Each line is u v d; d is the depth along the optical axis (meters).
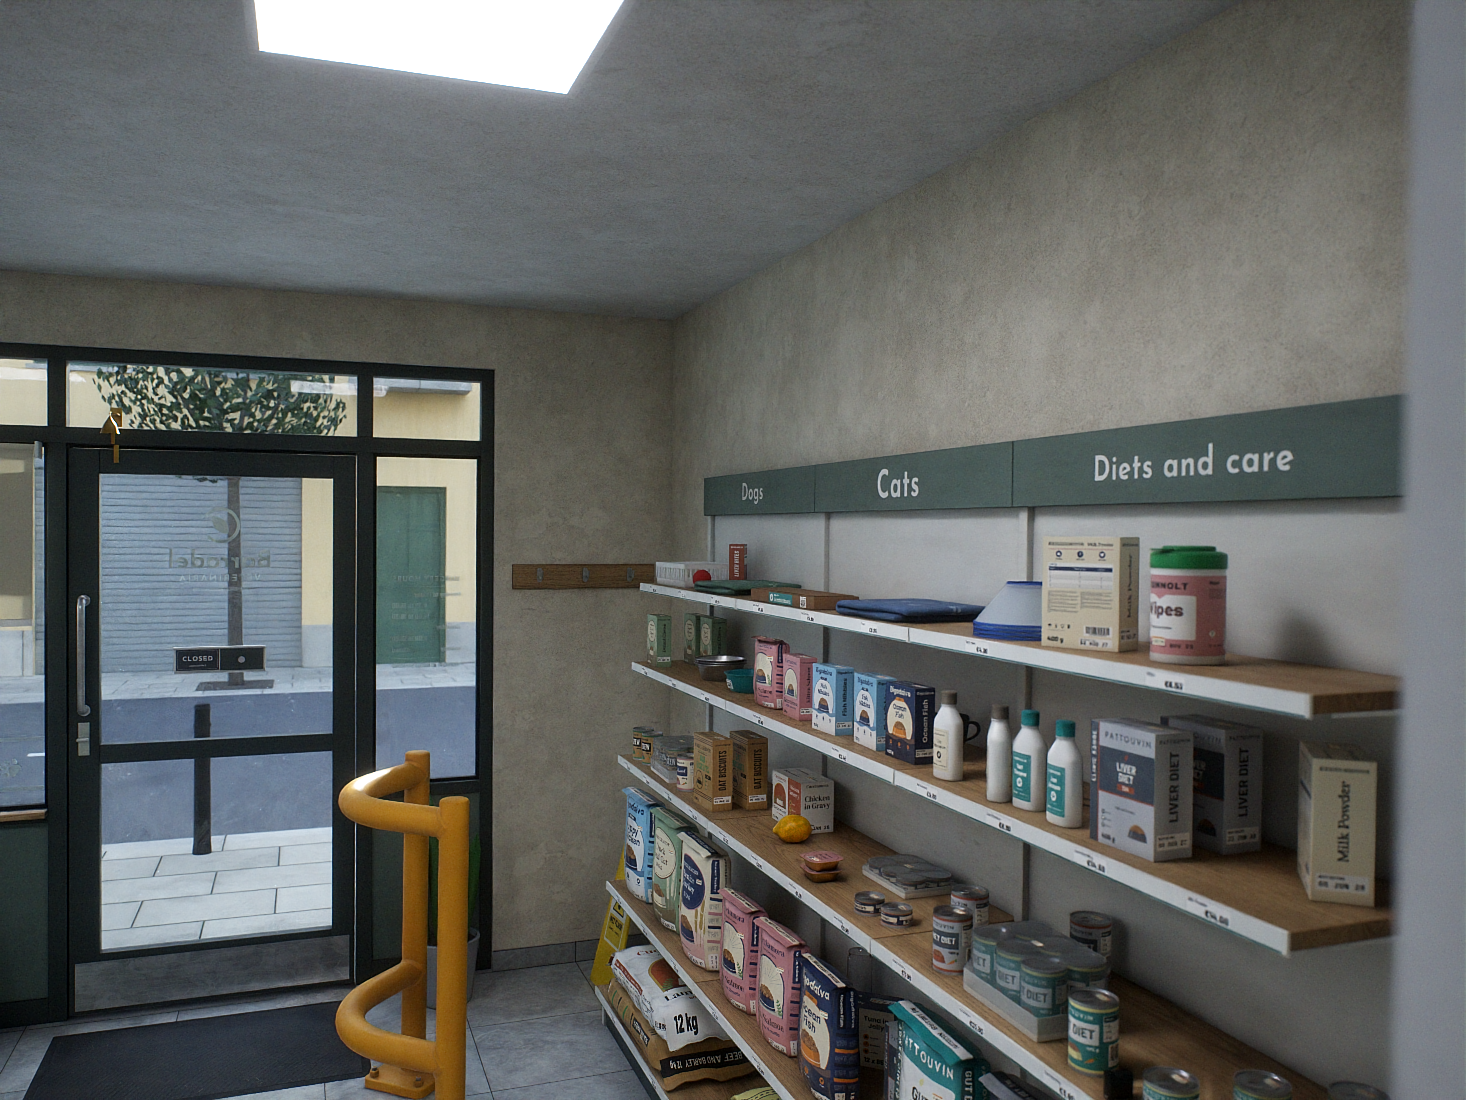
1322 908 1.495
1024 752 2.005
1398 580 1.605
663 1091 3.404
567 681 4.764
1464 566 0.372
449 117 2.501
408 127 2.565
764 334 3.920
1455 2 0.375
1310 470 1.704
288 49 2.065
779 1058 2.797
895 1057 2.506
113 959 4.232
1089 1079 1.736
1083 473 2.201
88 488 4.175
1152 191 2.126
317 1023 4.161
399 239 3.564
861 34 2.065
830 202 3.123
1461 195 0.373
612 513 4.817
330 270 4.003
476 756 4.685
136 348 4.189
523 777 4.708
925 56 2.159
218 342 4.283
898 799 2.954
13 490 4.029
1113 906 2.169
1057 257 2.394
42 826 4.147
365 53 2.079
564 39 2.013
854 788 3.190
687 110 2.447
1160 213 2.106
